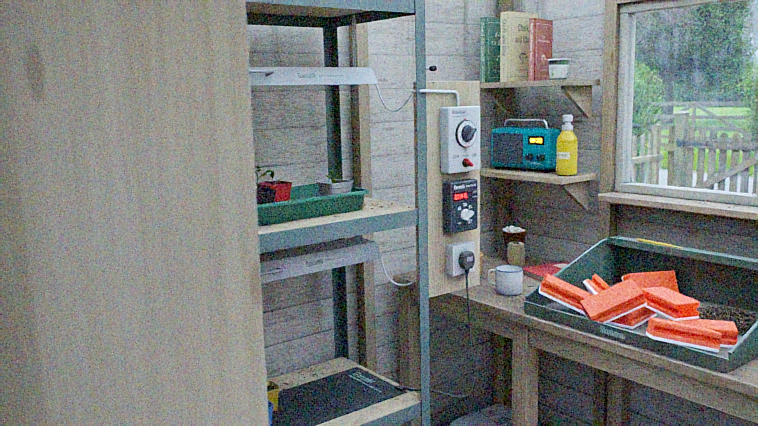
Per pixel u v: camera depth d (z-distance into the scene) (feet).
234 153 2.131
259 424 2.303
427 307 6.363
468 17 8.446
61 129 1.821
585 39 7.914
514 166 8.237
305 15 6.801
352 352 7.964
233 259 2.172
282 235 5.341
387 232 8.058
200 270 2.109
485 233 9.069
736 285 6.404
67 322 1.888
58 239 1.849
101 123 1.881
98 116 1.874
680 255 6.545
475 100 6.433
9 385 1.818
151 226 1.999
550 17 8.265
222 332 2.179
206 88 2.051
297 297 7.411
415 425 8.196
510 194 8.802
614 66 7.487
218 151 2.098
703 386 5.206
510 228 8.459
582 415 8.613
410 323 7.952
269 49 6.865
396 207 6.245
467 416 8.322
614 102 7.562
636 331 5.877
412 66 7.991
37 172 1.798
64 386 1.904
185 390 2.125
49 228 1.832
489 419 8.201
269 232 5.275
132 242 1.971
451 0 8.235
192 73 2.020
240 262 2.188
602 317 5.936
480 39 8.222
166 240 2.032
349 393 6.656
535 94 8.571
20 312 1.813
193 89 2.028
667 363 5.315
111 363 1.976
